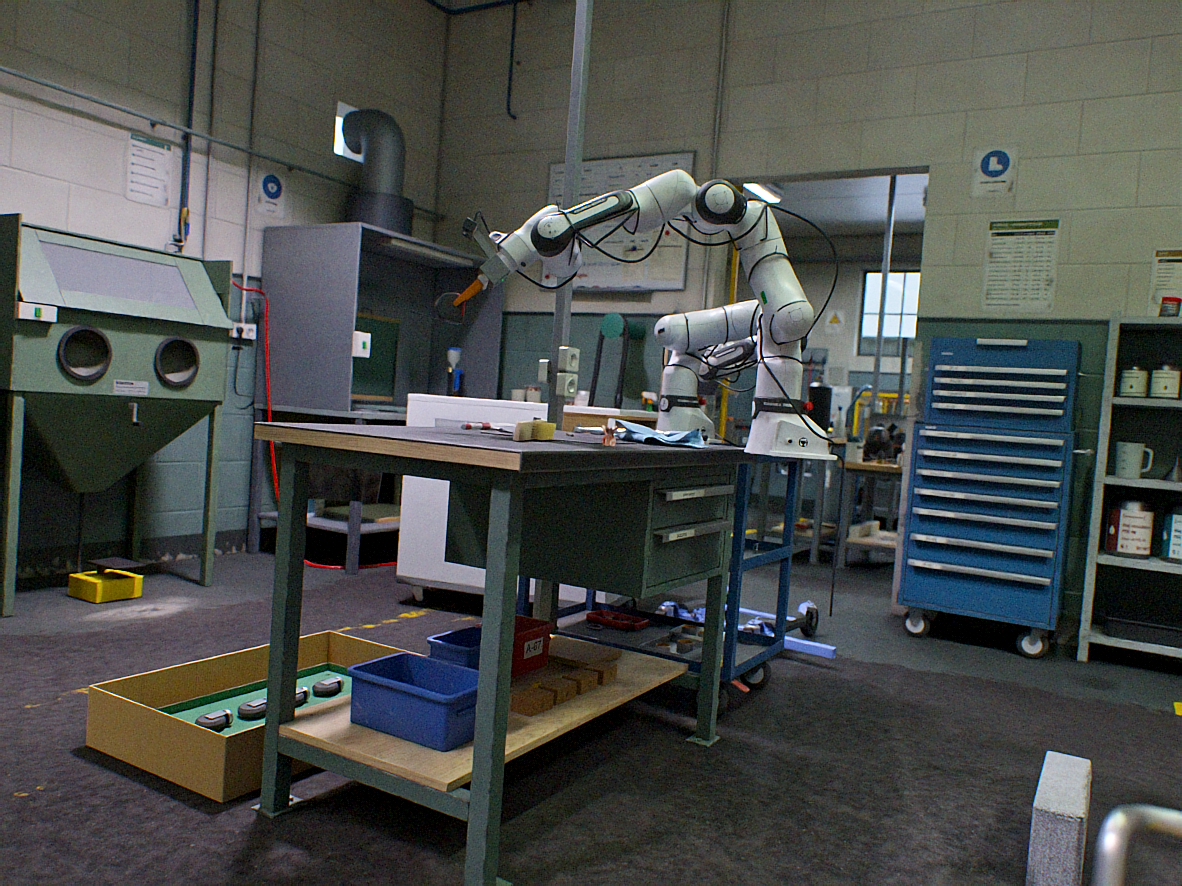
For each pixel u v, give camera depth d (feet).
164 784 6.934
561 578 7.561
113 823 6.279
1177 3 13.261
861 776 8.115
